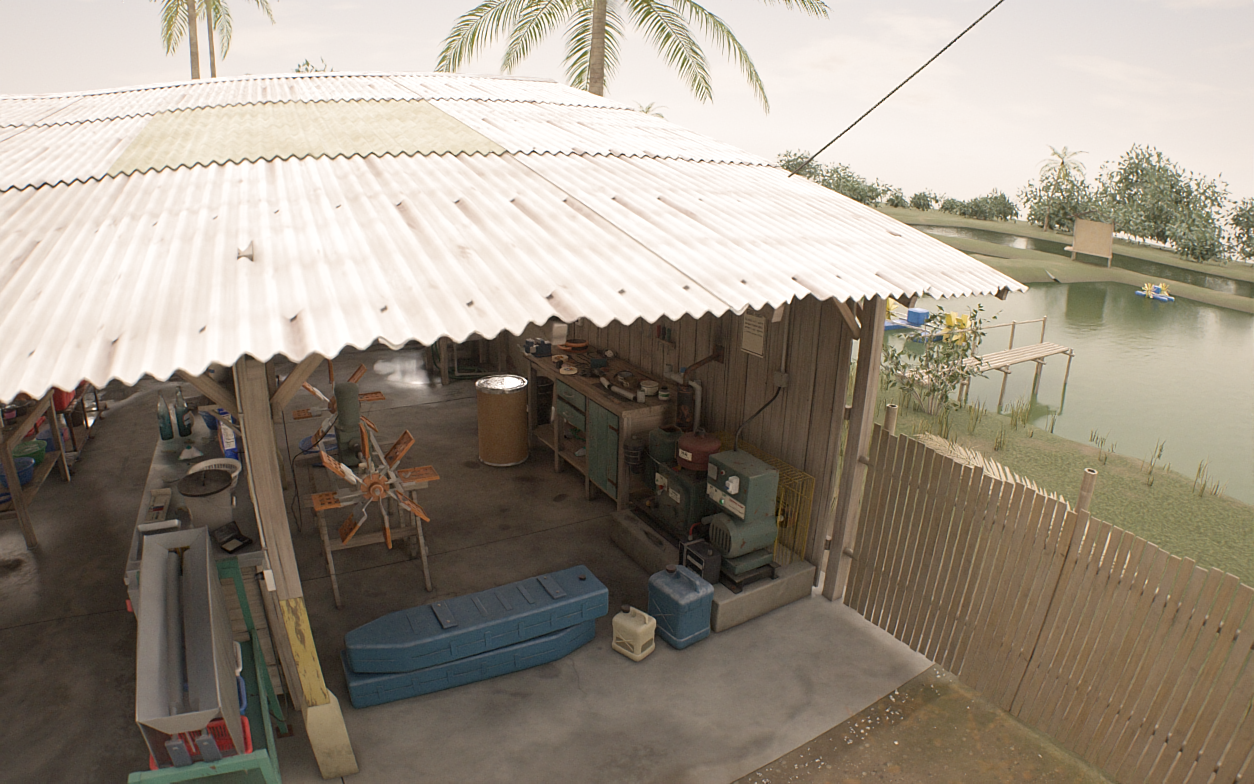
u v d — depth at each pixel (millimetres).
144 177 2424
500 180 2911
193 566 2065
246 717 1880
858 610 3577
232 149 2813
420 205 2429
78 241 1728
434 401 7041
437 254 2014
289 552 2115
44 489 4397
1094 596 2322
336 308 1569
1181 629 1963
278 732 2552
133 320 1375
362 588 3747
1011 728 2622
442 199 2486
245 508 2868
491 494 5033
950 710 2808
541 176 3007
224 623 2087
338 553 4093
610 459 4595
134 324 1367
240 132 3243
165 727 1450
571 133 4111
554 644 3208
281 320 1492
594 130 4320
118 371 1185
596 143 3866
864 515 3491
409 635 2849
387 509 4714
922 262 2851
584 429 4894
